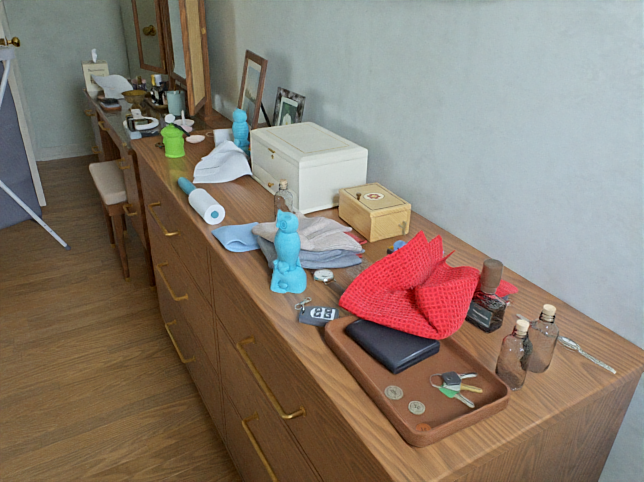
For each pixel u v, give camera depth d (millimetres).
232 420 1269
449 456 603
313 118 1533
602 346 785
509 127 916
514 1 851
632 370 742
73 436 1611
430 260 877
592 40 752
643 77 701
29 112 3595
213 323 1224
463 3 946
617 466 871
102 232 2804
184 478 1490
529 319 841
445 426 610
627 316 797
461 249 1043
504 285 841
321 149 1165
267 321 836
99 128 2478
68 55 3581
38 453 1552
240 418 1192
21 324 2091
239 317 1017
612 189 774
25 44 3430
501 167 951
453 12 971
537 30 826
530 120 874
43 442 1588
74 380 1823
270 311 844
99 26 3602
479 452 609
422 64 1075
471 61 959
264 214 1165
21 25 3376
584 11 753
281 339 796
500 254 1000
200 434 1629
